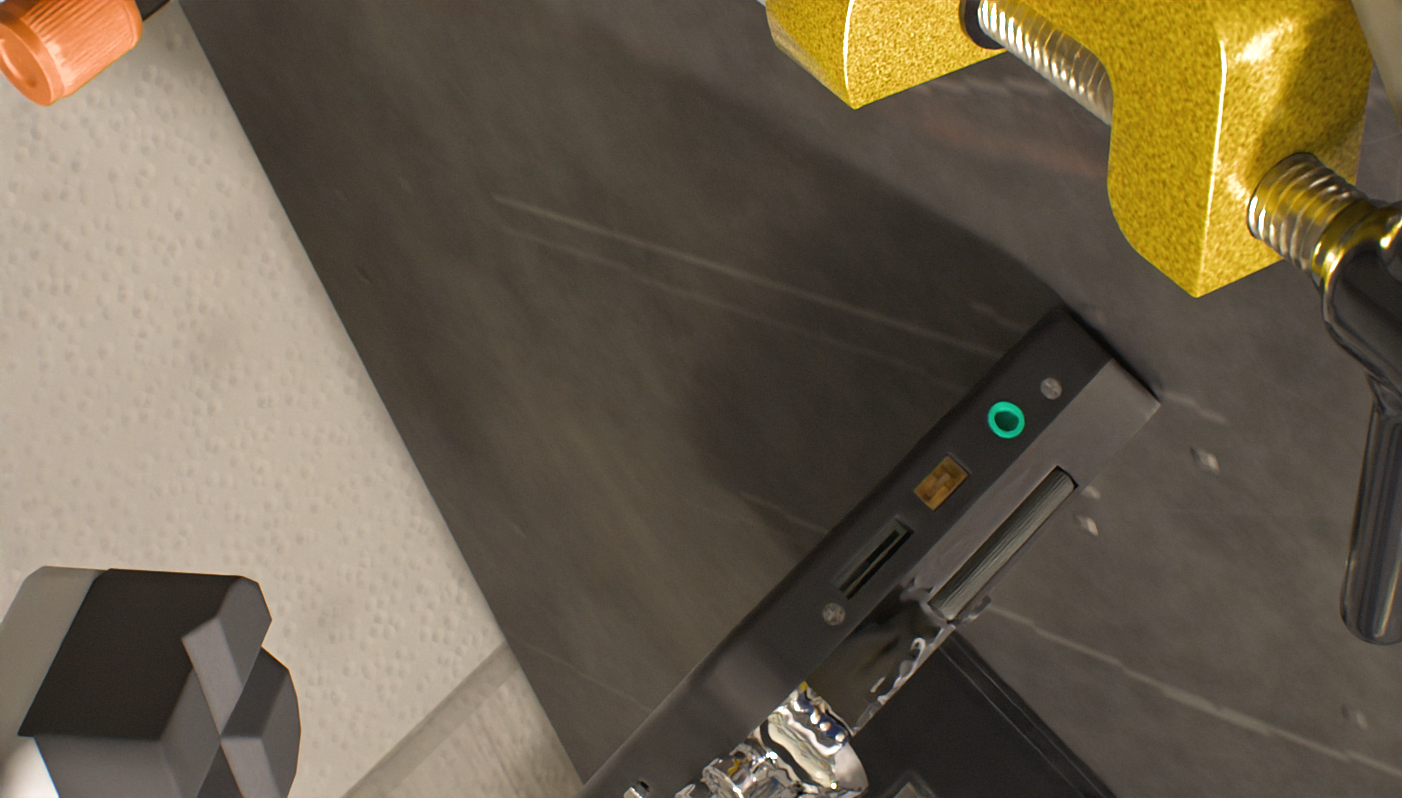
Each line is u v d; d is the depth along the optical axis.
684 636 0.568
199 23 0.533
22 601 0.170
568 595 0.597
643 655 0.590
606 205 0.467
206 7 0.525
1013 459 0.374
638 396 0.508
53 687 0.163
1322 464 0.374
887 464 0.459
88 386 0.663
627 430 0.521
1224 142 0.256
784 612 0.358
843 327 0.440
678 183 0.445
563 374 0.524
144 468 0.681
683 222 0.453
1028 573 0.451
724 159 0.430
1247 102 0.255
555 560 0.589
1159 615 0.431
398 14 0.473
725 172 0.433
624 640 0.592
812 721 0.354
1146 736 0.460
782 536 0.505
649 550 0.551
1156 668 0.442
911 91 0.383
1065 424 0.378
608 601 0.584
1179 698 0.444
